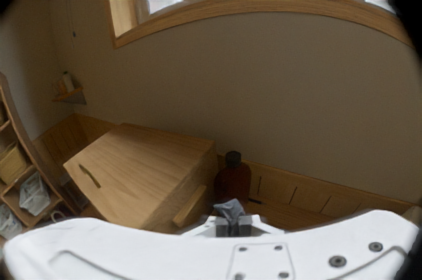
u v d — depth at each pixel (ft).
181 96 1.399
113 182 0.931
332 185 0.956
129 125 1.635
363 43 0.417
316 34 0.579
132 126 1.598
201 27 0.933
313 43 0.621
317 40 0.596
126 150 1.226
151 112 1.777
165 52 1.216
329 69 0.644
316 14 0.498
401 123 0.418
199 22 0.915
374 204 0.729
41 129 3.280
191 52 1.095
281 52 0.765
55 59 3.069
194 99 1.338
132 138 1.379
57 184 3.713
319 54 0.635
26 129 2.824
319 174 1.016
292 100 0.889
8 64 1.727
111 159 1.150
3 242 1.312
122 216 0.713
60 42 2.474
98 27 1.472
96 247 0.177
